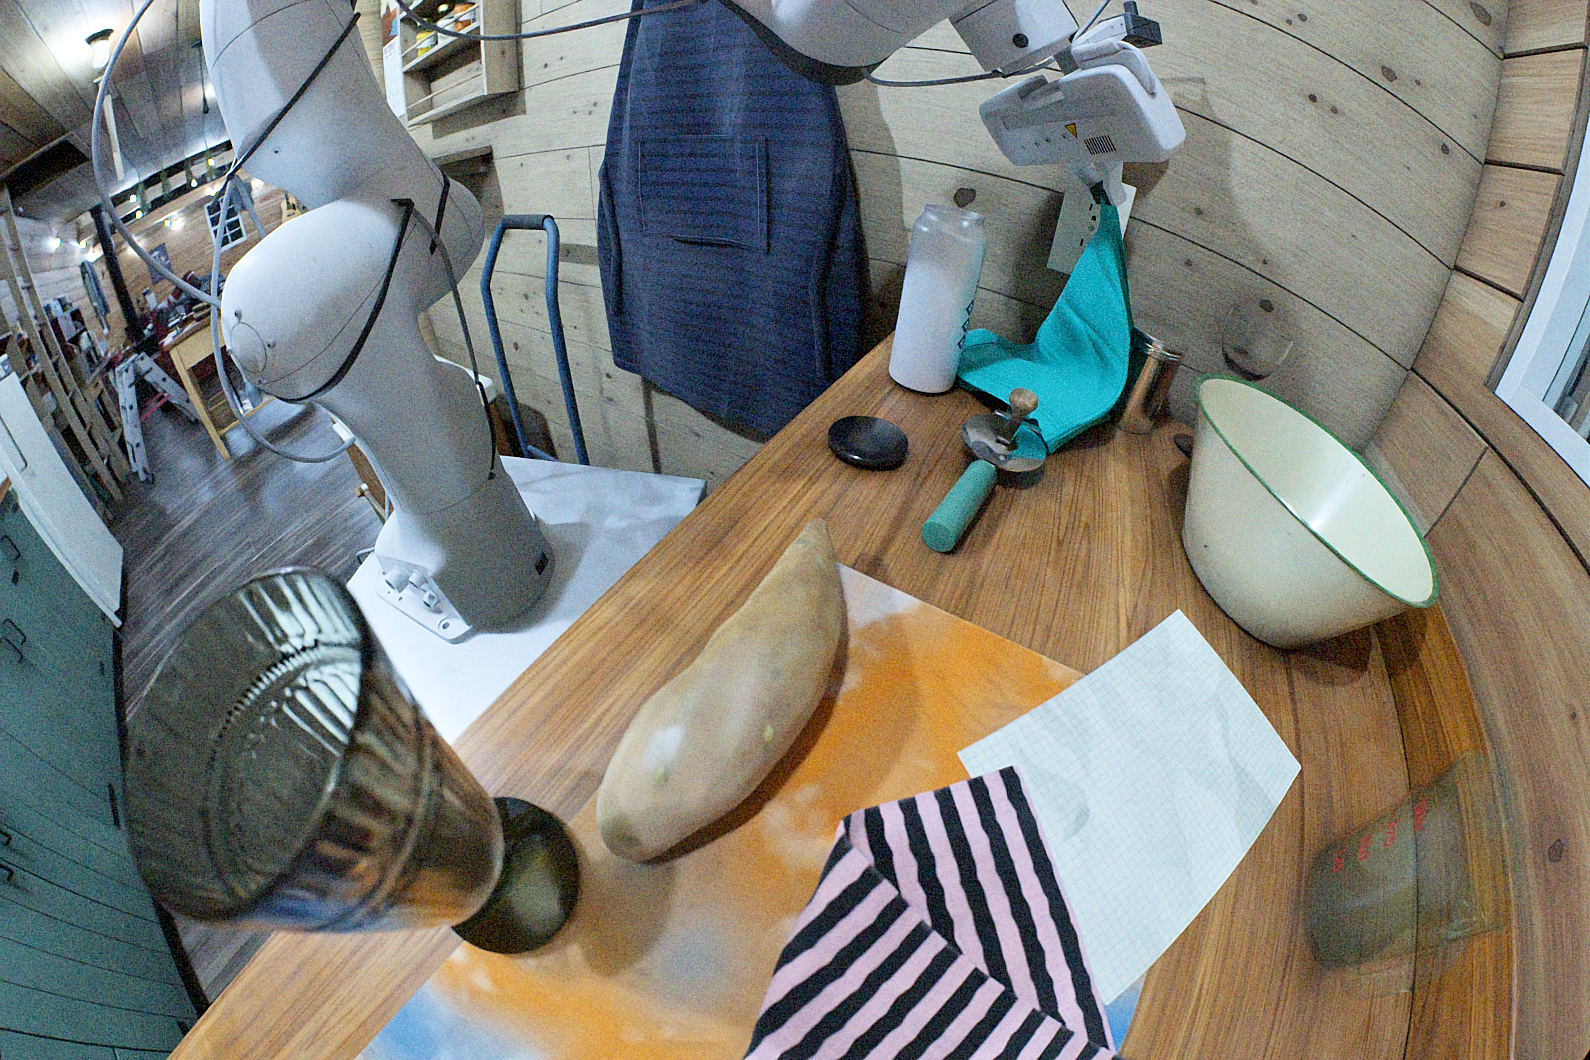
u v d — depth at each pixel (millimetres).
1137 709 219
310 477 1659
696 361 761
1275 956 97
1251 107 237
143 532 1266
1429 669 153
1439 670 141
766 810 188
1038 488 360
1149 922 134
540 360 1122
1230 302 370
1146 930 131
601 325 931
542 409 1250
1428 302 193
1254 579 225
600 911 150
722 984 132
